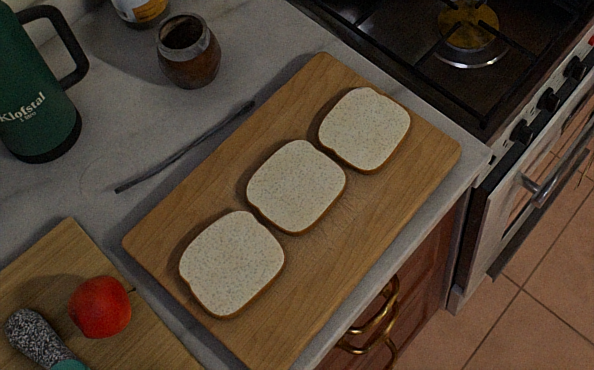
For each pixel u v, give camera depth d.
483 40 1.087
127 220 0.869
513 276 1.729
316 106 0.955
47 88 0.849
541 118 1.197
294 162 0.888
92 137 0.938
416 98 0.994
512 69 1.080
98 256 0.823
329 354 0.991
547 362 1.606
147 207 0.880
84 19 1.062
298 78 0.982
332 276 0.813
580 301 1.695
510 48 1.105
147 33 1.049
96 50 1.027
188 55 0.927
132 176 0.906
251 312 0.785
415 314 1.385
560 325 1.659
